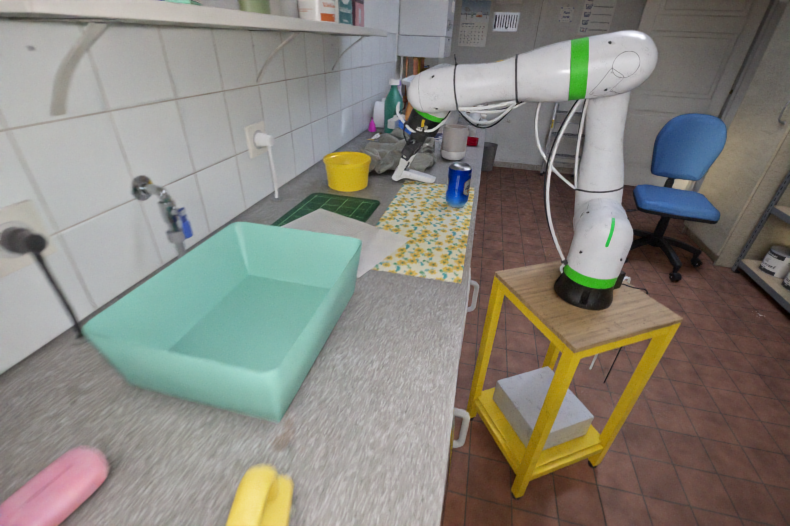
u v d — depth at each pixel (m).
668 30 3.367
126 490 0.380
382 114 1.911
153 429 0.440
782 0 3.058
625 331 0.916
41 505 0.340
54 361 0.524
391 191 1.160
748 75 3.364
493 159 4.333
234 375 0.398
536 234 2.969
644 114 3.744
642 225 3.191
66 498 0.350
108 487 0.382
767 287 2.253
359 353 0.559
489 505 1.212
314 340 0.503
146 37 0.636
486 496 1.236
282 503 0.342
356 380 0.514
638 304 1.015
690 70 3.453
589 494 1.251
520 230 3.023
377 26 1.868
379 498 0.382
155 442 0.426
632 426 1.483
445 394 0.499
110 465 0.401
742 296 2.305
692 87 3.508
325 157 1.166
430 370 0.534
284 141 1.140
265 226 0.682
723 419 1.523
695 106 3.565
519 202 3.560
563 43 0.776
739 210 2.432
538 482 1.281
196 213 0.818
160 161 0.704
